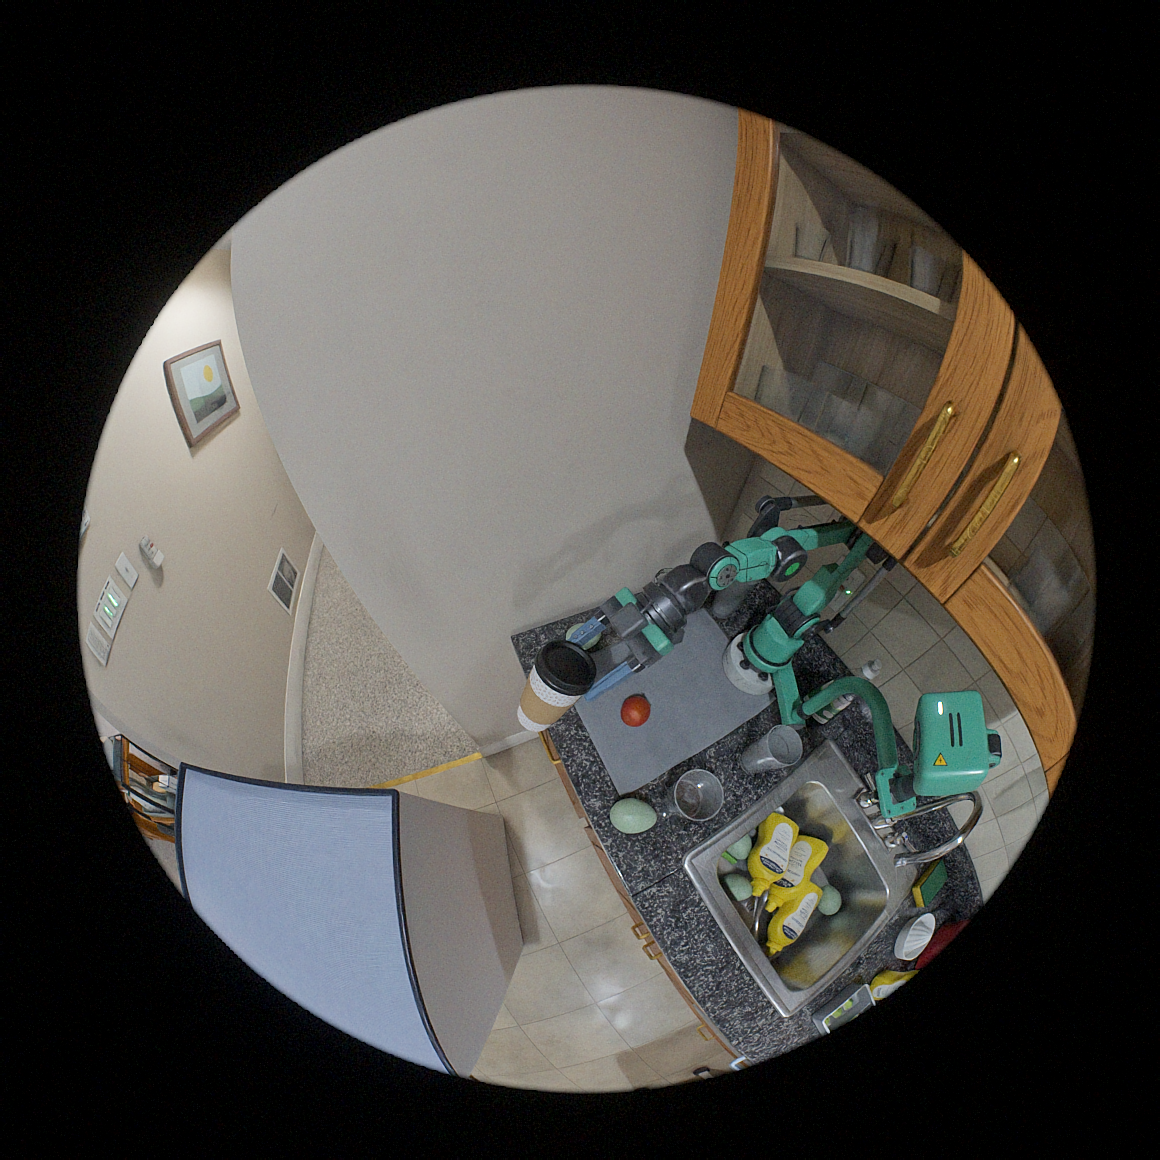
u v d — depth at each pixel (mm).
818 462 274
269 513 1435
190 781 279
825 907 386
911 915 237
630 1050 402
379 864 317
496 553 549
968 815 269
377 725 1333
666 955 303
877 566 469
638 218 237
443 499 430
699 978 266
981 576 149
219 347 731
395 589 499
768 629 554
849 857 415
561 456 468
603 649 694
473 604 614
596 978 689
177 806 218
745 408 331
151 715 369
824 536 356
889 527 224
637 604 312
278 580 1439
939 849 191
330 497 341
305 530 1923
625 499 593
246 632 1045
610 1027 509
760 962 270
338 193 96
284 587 1494
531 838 1087
